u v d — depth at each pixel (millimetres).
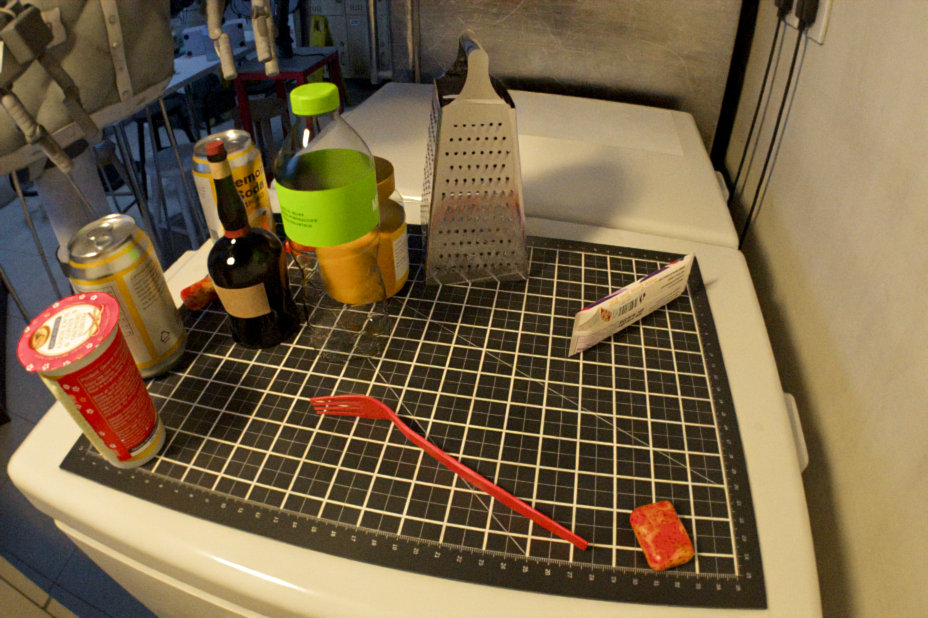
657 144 762
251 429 358
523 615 266
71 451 333
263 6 458
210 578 286
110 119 575
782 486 321
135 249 336
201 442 348
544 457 344
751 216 817
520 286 485
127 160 1587
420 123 810
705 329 440
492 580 279
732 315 459
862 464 420
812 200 620
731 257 532
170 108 2355
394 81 1050
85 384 270
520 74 982
